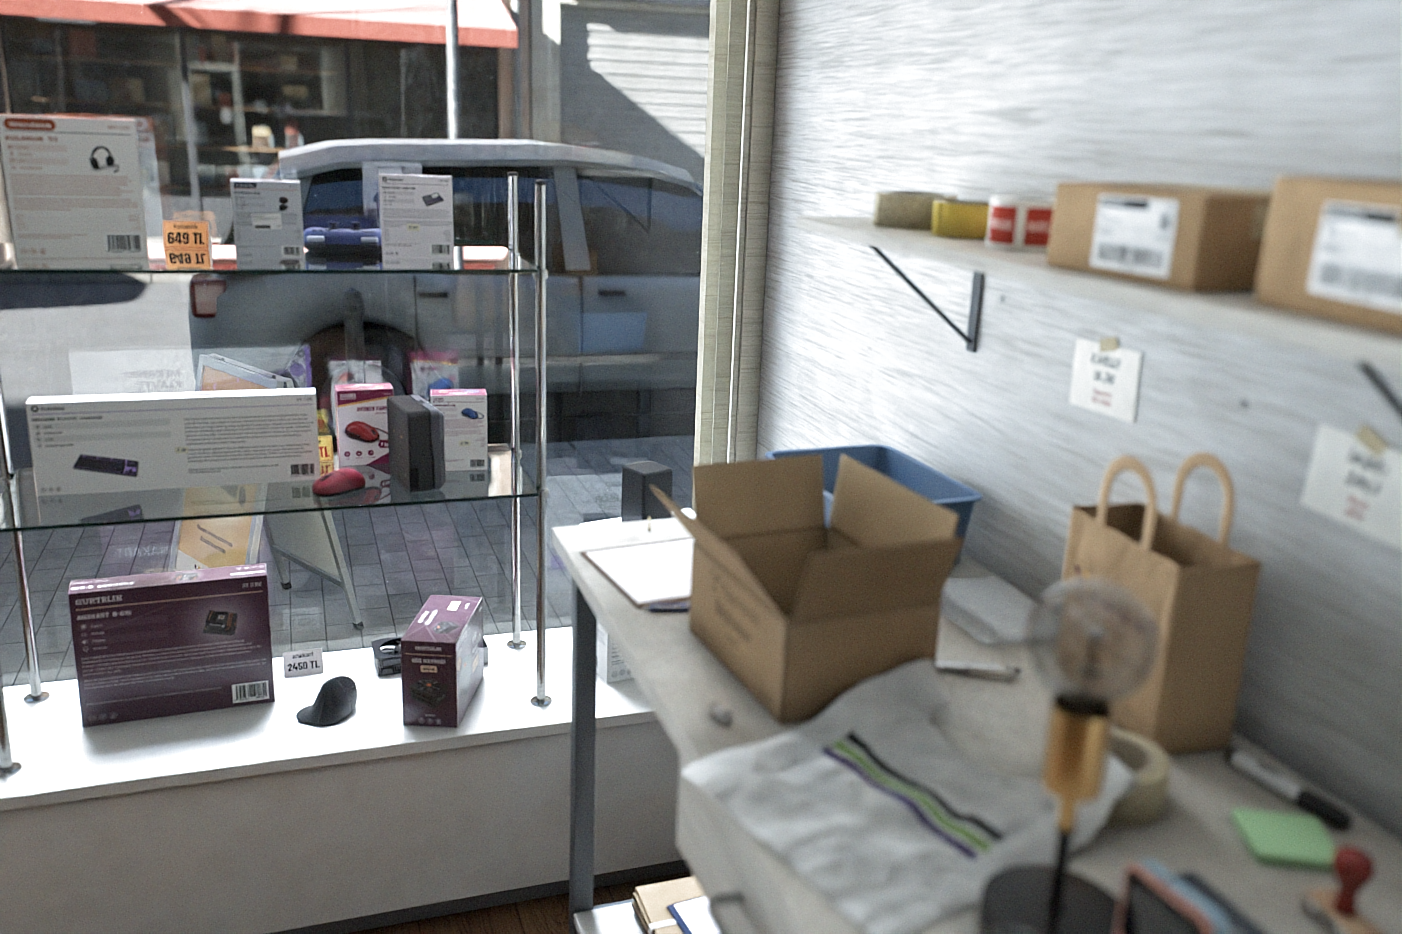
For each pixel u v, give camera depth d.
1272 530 1.296
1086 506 1.417
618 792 2.376
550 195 5.776
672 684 1.400
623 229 5.891
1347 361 1.194
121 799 2.058
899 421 2.076
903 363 2.051
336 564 3.539
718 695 1.378
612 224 5.873
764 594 1.277
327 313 5.430
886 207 1.709
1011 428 1.752
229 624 2.245
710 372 2.890
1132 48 1.464
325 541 3.547
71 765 2.081
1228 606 1.250
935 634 1.364
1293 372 1.257
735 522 1.536
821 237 2.337
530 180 5.748
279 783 2.141
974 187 1.811
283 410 2.155
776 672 1.312
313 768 2.154
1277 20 1.255
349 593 3.573
